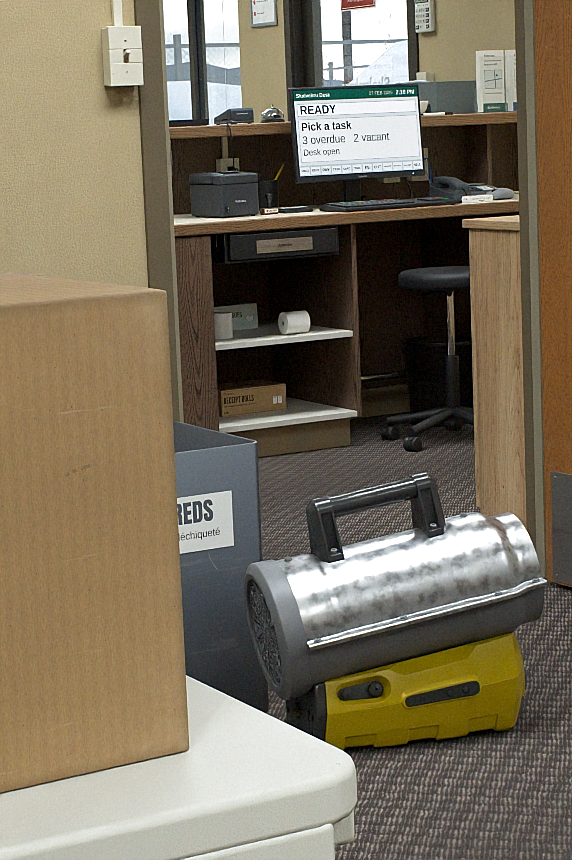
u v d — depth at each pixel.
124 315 1.055
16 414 1.029
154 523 1.078
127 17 3.984
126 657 1.078
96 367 1.050
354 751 3.490
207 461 3.614
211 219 6.422
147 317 1.063
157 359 1.069
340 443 6.674
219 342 6.425
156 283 4.069
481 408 5.134
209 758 1.093
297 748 1.104
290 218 6.401
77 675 1.064
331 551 3.469
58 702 1.060
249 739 1.123
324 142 6.728
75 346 1.042
